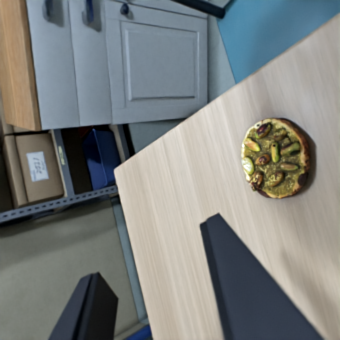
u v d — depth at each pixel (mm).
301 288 269
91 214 2084
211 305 380
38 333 1735
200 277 391
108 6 965
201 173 358
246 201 306
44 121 889
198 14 1214
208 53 1278
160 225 454
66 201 1591
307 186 249
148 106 1129
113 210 2187
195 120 352
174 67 1174
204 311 395
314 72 231
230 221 330
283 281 284
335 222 235
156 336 522
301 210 257
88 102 969
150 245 490
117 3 983
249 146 274
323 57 224
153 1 1069
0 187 1791
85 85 954
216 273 51
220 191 336
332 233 238
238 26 609
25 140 1586
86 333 56
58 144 1638
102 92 995
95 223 2086
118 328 2014
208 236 60
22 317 1707
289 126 246
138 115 1099
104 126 2018
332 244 239
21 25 817
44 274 1824
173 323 466
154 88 1127
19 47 879
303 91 240
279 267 285
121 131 1896
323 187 238
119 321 2029
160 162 428
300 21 504
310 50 231
